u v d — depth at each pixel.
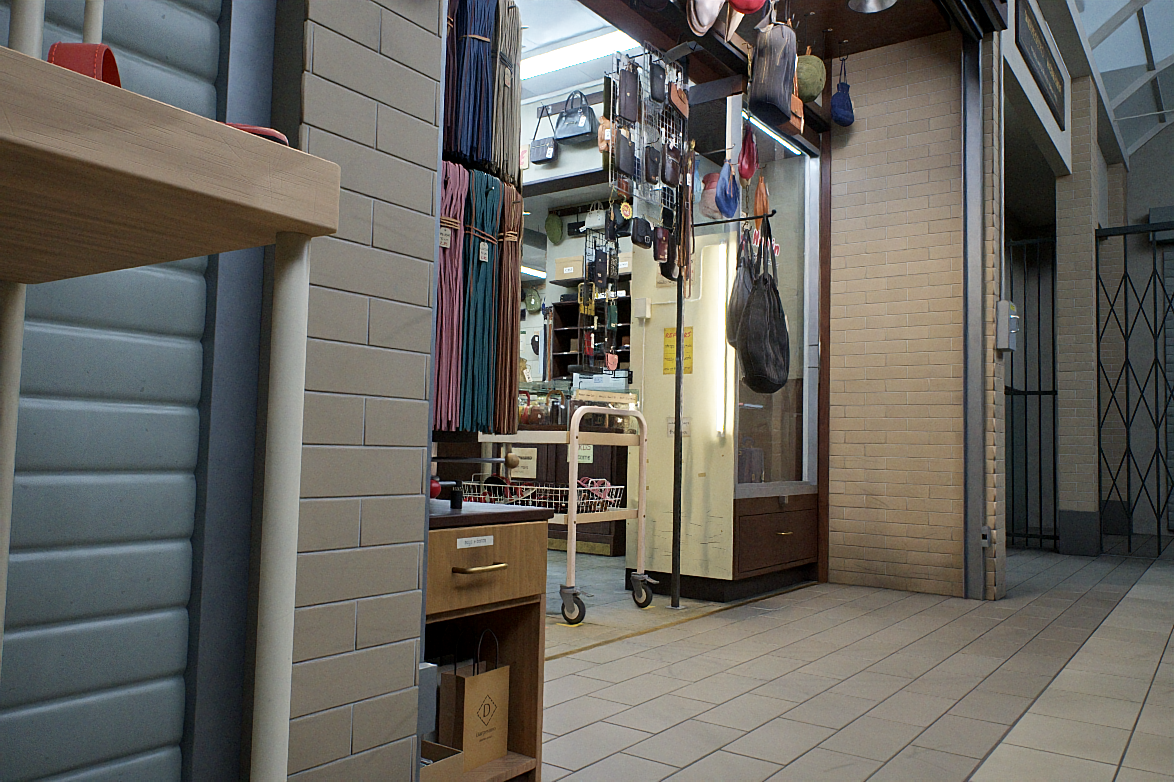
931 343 4.257
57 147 0.406
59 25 0.923
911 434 4.283
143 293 0.982
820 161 4.646
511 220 1.617
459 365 1.491
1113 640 3.194
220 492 1.029
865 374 4.435
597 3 3.947
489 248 1.552
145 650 0.977
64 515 0.912
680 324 3.694
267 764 0.519
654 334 4.064
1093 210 6.215
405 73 1.188
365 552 1.119
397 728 1.156
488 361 1.550
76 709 0.919
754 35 4.403
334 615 1.079
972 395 4.129
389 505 1.152
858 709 2.246
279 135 0.547
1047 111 5.445
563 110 5.656
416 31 1.205
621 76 3.434
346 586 1.094
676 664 2.673
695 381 3.924
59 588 0.907
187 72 1.035
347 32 1.111
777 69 3.466
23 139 0.394
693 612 3.544
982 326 4.106
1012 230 8.266
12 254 0.628
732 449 3.797
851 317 4.495
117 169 0.429
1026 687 2.505
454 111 1.520
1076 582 4.697
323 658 1.067
